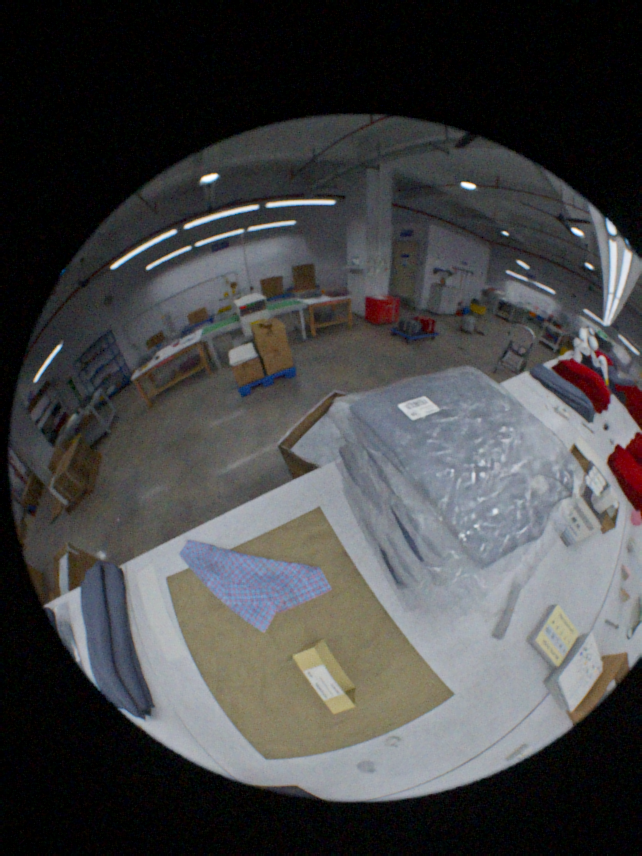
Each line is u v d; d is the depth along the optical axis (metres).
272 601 0.457
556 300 5.022
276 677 0.323
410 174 1.474
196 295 3.467
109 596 0.283
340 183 2.404
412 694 0.296
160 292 2.701
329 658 0.373
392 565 0.482
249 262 3.607
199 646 0.336
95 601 0.214
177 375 2.739
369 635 0.416
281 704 0.266
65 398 1.855
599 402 0.955
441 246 3.432
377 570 0.526
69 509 1.173
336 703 0.227
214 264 3.105
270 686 0.301
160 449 1.960
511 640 0.350
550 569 0.462
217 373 2.941
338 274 5.147
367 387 2.507
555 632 0.292
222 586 0.469
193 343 2.383
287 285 4.723
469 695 0.263
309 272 4.279
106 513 1.350
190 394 2.629
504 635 0.356
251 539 0.568
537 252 3.876
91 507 1.341
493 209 2.314
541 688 0.188
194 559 0.495
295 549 0.558
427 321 3.185
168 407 2.481
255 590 0.471
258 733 0.172
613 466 0.665
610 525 0.440
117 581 0.344
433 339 3.549
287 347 2.337
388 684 0.323
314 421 1.236
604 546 0.446
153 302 2.754
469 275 4.496
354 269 3.428
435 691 0.293
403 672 0.344
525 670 0.265
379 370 2.759
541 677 0.221
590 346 1.271
